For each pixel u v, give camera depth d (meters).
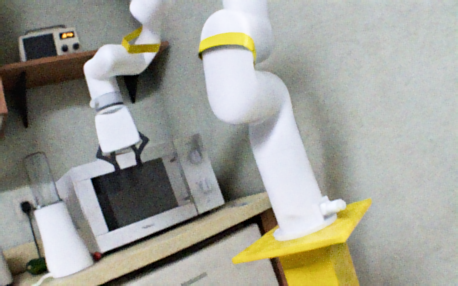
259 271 1.159
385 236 1.056
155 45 0.938
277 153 0.695
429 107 0.878
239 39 0.624
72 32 1.455
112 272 0.882
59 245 0.893
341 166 1.131
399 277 1.039
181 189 1.239
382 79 0.964
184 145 1.288
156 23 0.860
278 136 0.698
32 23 1.529
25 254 1.274
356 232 1.136
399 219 1.010
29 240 1.315
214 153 1.593
